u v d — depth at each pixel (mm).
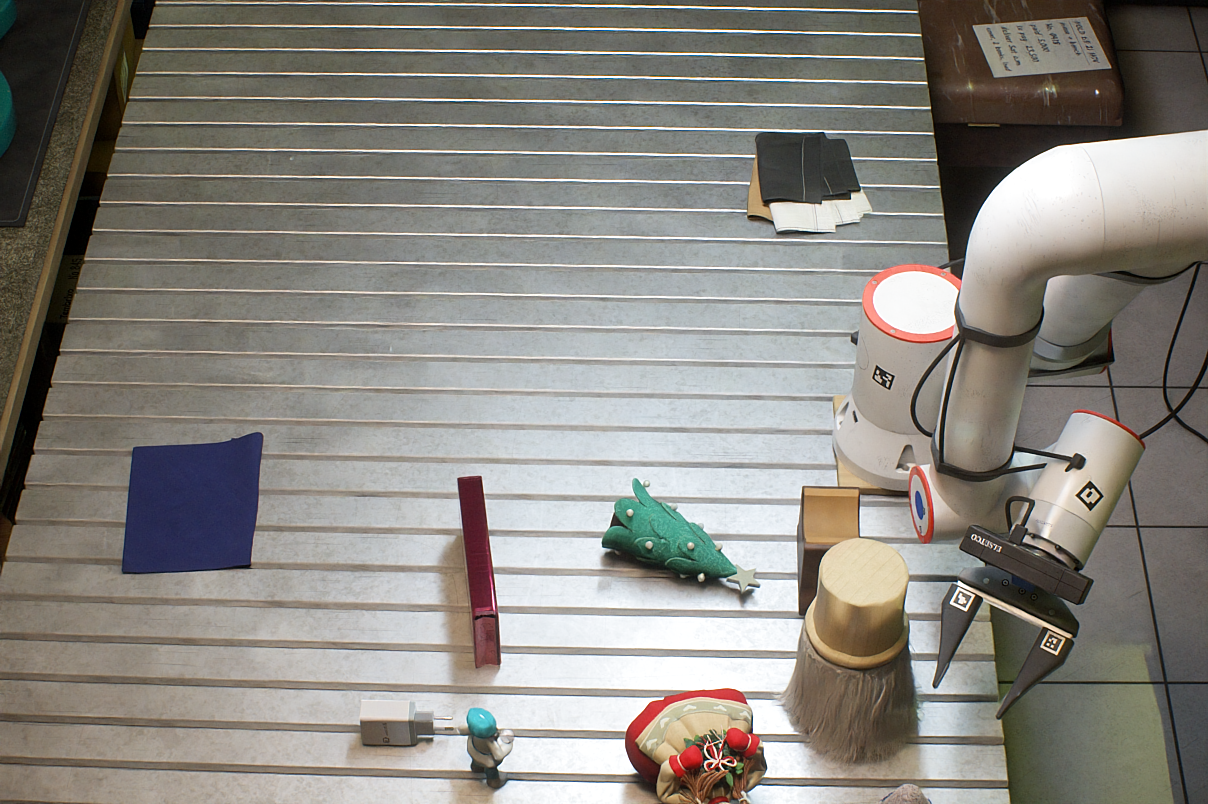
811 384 2610
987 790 2221
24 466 3538
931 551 2436
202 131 2933
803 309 2696
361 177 2868
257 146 2911
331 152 2907
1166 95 4288
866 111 2953
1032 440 3668
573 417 2576
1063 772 3218
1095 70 3538
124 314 2696
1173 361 3791
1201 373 2165
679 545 2373
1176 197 1967
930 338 2340
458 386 2611
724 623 2370
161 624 2371
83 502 2490
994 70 3536
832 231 2787
